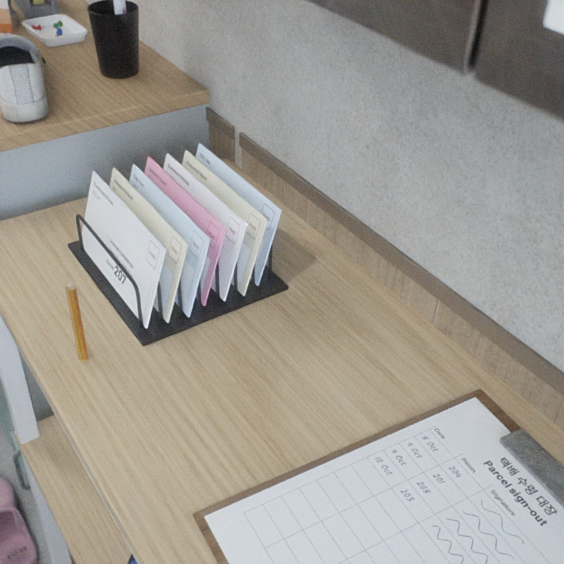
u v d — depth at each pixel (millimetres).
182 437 695
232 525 617
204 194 867
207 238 783
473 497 648
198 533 614
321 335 818
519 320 724
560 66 280
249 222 839
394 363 786
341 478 659
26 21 1278
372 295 878
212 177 893
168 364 773
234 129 1091
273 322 832
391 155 808
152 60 1202
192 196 888
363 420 720
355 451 684
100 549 1018
